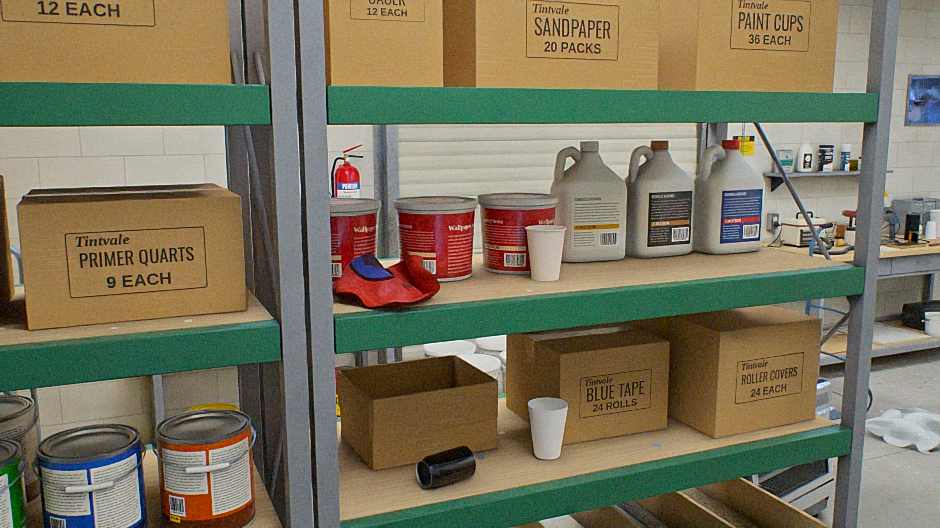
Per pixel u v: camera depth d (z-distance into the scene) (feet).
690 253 7.106
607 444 6.362
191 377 15.499
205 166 15.003
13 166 13.798
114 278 4.666
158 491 5.576
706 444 6.354
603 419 6.438
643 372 6.507
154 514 5.249
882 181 6.357
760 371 6.543
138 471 4.822
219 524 4.920
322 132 4.607
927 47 21.597
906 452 15.040
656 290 5.681
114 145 14.355
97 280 4.635
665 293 5.715
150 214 4.695
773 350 6.565
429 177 16.596
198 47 4.589
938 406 17.445
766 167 20.110
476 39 5.300
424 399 5.961
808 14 6.231
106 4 4.374
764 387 6.584
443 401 6.030
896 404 17.582
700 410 6.593
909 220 20.494
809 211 19.870
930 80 22.276
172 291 4.808
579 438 6.387
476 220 17.130
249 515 5.094
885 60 6.172
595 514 7.499
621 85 5.824
